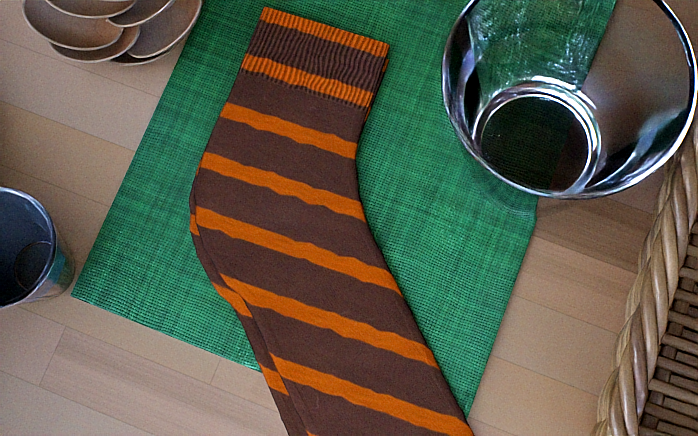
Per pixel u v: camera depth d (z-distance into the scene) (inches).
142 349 15.72
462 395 15.25
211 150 16.25
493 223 15.92
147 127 16.57
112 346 15.75
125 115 16.73
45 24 15.92
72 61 17.02
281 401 15.30
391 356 15.27
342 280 15.60
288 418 15.25
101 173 16.49
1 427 15.50
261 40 16.70
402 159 16.25
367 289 15.56
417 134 16.35
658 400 14.98
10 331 15.88
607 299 15.62
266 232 15.85
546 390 15.31
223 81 16.72
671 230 11.94
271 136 16.26
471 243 15.85
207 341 15.62
